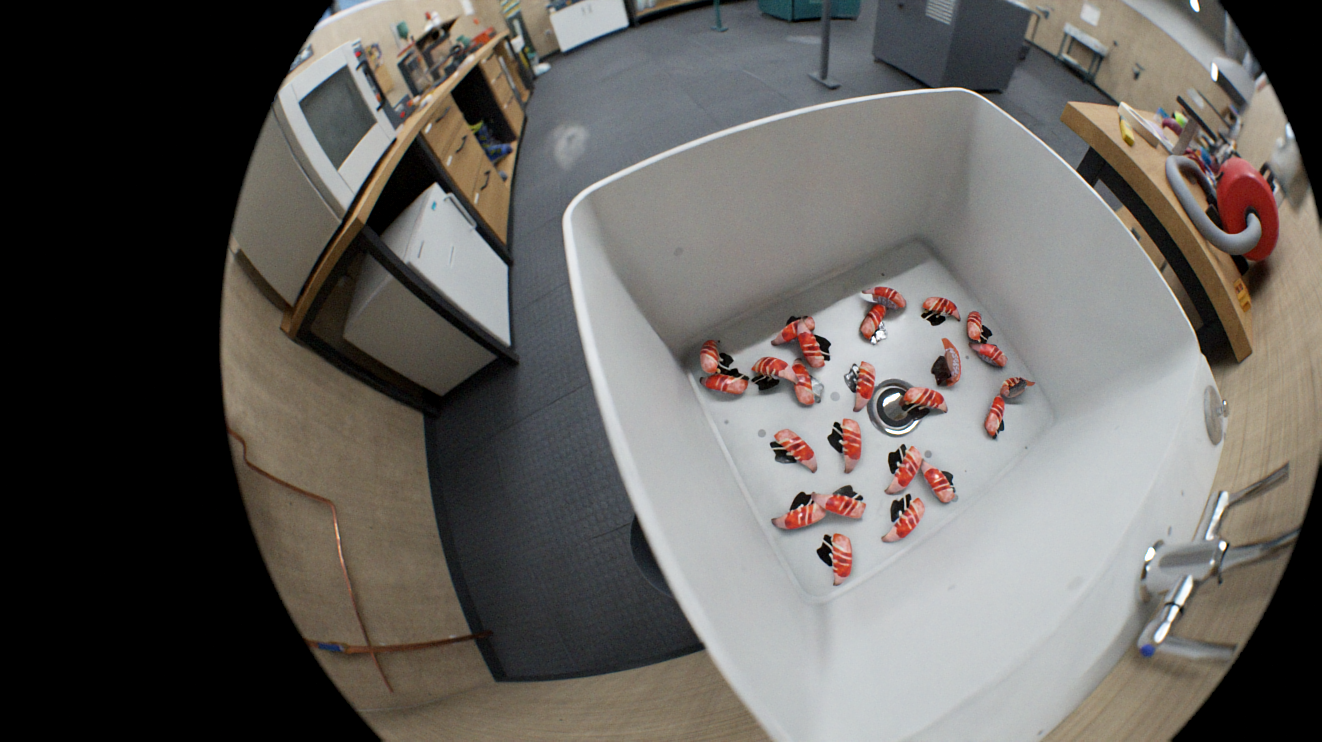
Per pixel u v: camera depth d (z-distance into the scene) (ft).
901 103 1.167
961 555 0.984
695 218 1.219
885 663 0.617
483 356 3.556
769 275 1.712
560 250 4.576
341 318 1.829
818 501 1.381
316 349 1.258
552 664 2.180
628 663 2.272
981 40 5.044
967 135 1.379
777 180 1.256
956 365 1.614
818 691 0.579
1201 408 0.514
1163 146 1.089
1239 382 0.482
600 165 5.468
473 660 1.676
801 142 1.154
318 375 1.272
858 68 7.028
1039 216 1.232
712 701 1.248
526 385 3.656
